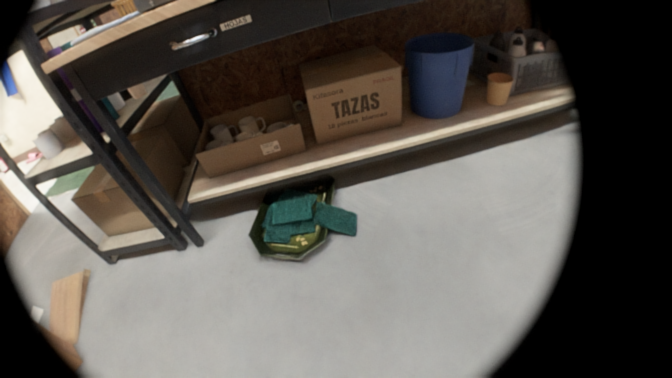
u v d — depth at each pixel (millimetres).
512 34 1058
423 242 795
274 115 1247
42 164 798
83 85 600
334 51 1232
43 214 1586
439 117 962
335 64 1014
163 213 1036
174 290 896
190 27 550
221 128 1214
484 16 1155
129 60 578
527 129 1028
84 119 674
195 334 752
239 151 997
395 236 840
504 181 871
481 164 963
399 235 838
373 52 1017
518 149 961
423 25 1178
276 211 992
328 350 635
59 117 911
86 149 766
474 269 681
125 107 1009
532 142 964
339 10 554
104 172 1011
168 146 1262
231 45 582
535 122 1044
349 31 1180
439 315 622
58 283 989
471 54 849
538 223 710
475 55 1095
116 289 957
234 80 1280
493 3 1114
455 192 902
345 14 560
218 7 531
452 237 777
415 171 1035
